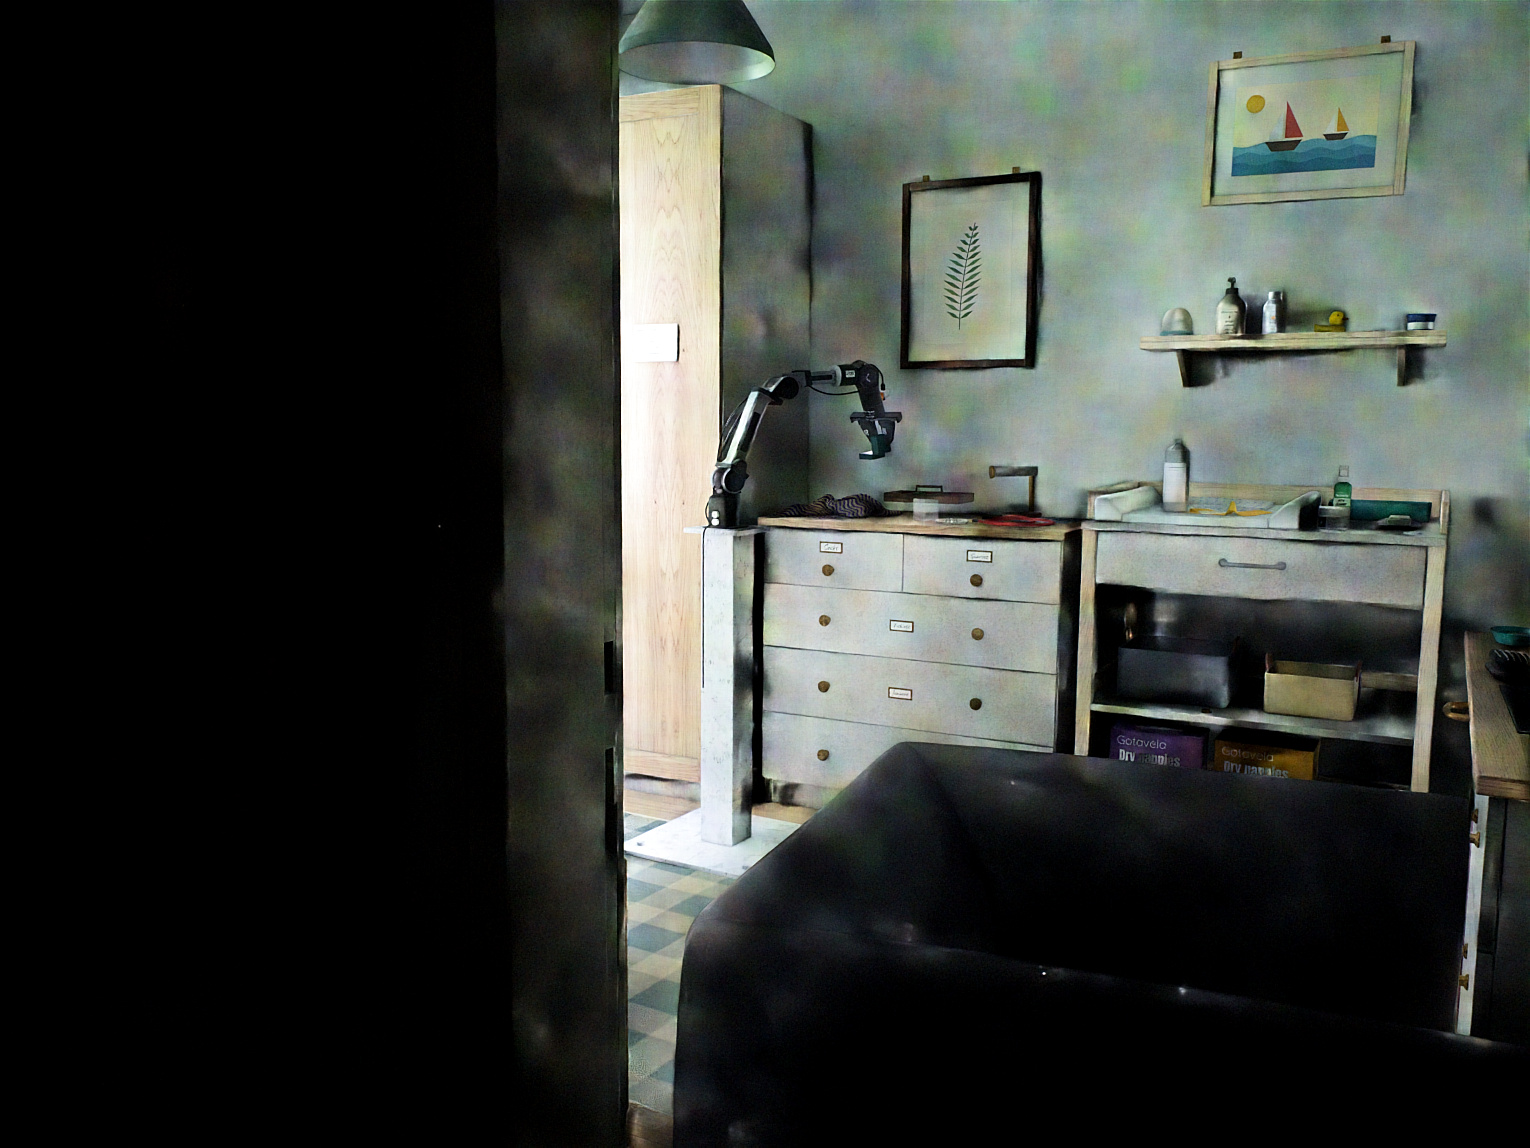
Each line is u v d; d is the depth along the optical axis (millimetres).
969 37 3795
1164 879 1477
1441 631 3377
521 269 706
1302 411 3479
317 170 656
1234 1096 939
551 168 723
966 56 3806
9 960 691
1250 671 3573
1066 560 3394
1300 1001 1457
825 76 4020
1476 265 3253
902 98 3911
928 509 4012
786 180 3909
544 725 750
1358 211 3364
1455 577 3349
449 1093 784
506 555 710
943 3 3821
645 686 3868
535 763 745
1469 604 3340
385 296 740
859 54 3961
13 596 732
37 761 671
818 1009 1055
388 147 728
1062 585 3374
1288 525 2954
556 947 775
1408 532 2855
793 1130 1071
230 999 871
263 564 714
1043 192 3742
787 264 3950
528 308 713
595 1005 816
